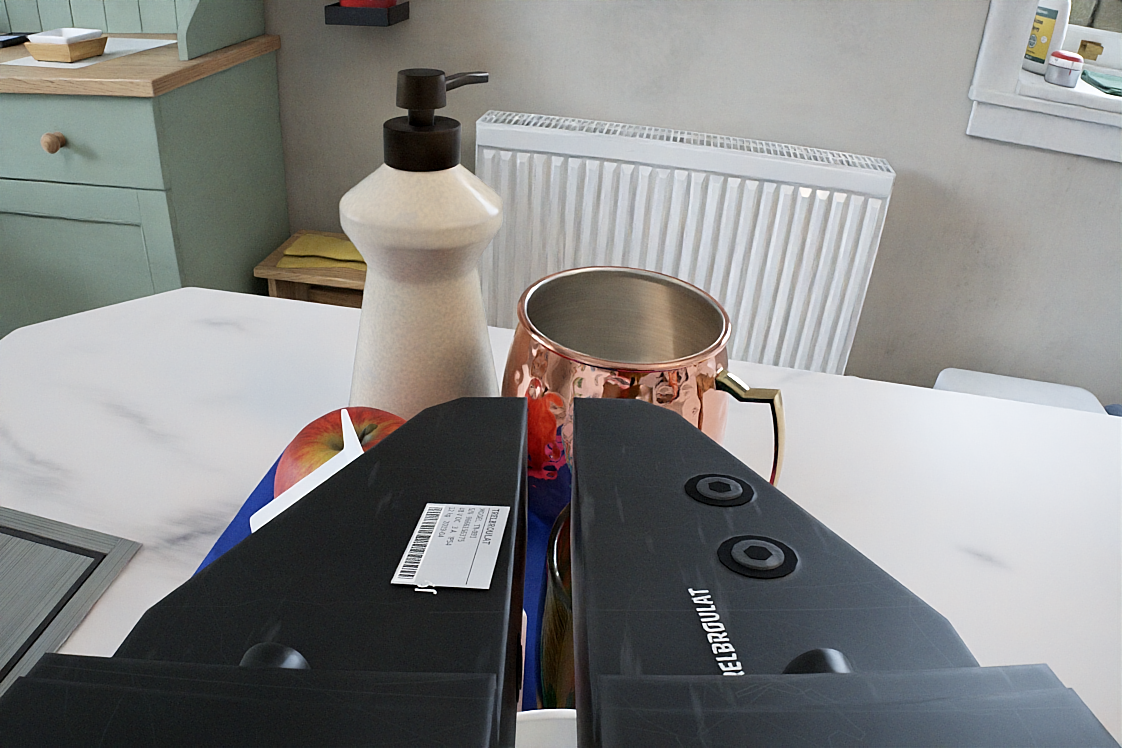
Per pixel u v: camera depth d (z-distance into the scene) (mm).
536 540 333
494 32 1517
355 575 77
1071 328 1600
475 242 314
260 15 1533
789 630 69
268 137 1628
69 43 1289
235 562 78
